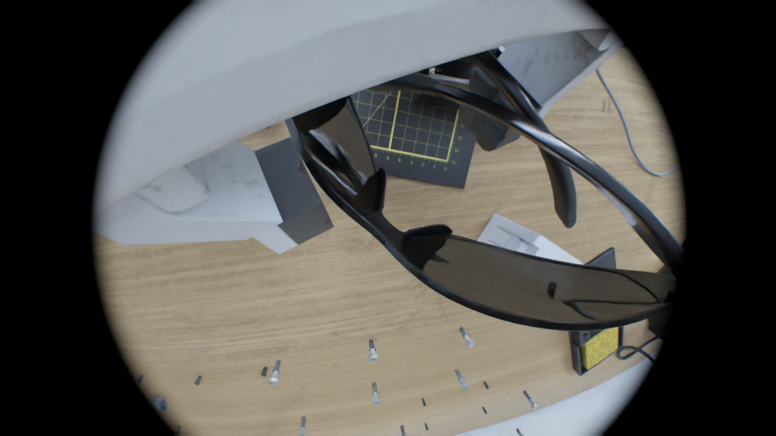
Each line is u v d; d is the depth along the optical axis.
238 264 0.216
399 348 0.267
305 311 0.238
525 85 0.061
